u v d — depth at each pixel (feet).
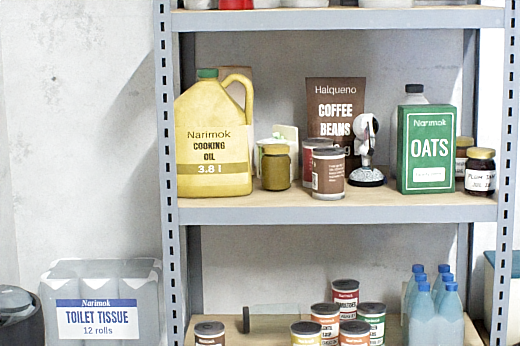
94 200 7.695
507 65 5.865
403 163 6.354
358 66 7.351
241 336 7.338
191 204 6.243
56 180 7.667
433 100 7.391
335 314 6.924
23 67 7.454
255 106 7.458
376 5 5.958
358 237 7.682
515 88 5.898
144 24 7.337
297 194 6.488
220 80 6.923
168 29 5.897
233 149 6.337
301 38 7.317
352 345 6.511
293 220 6.170
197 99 6.292
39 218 7.752
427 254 7.694
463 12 5.806
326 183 6.249
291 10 5.855
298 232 7.691
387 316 7.717
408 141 6.320
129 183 7.649
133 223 7.729
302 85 7.404
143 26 7.341
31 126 7.567
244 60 7.375
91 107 7.511
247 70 6.972
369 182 6.657
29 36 7.393
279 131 7.058
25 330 4.839
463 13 5.808
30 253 7.829
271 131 7.501
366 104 7.420
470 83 7.327
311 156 6.621
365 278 7.763
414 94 6.787
